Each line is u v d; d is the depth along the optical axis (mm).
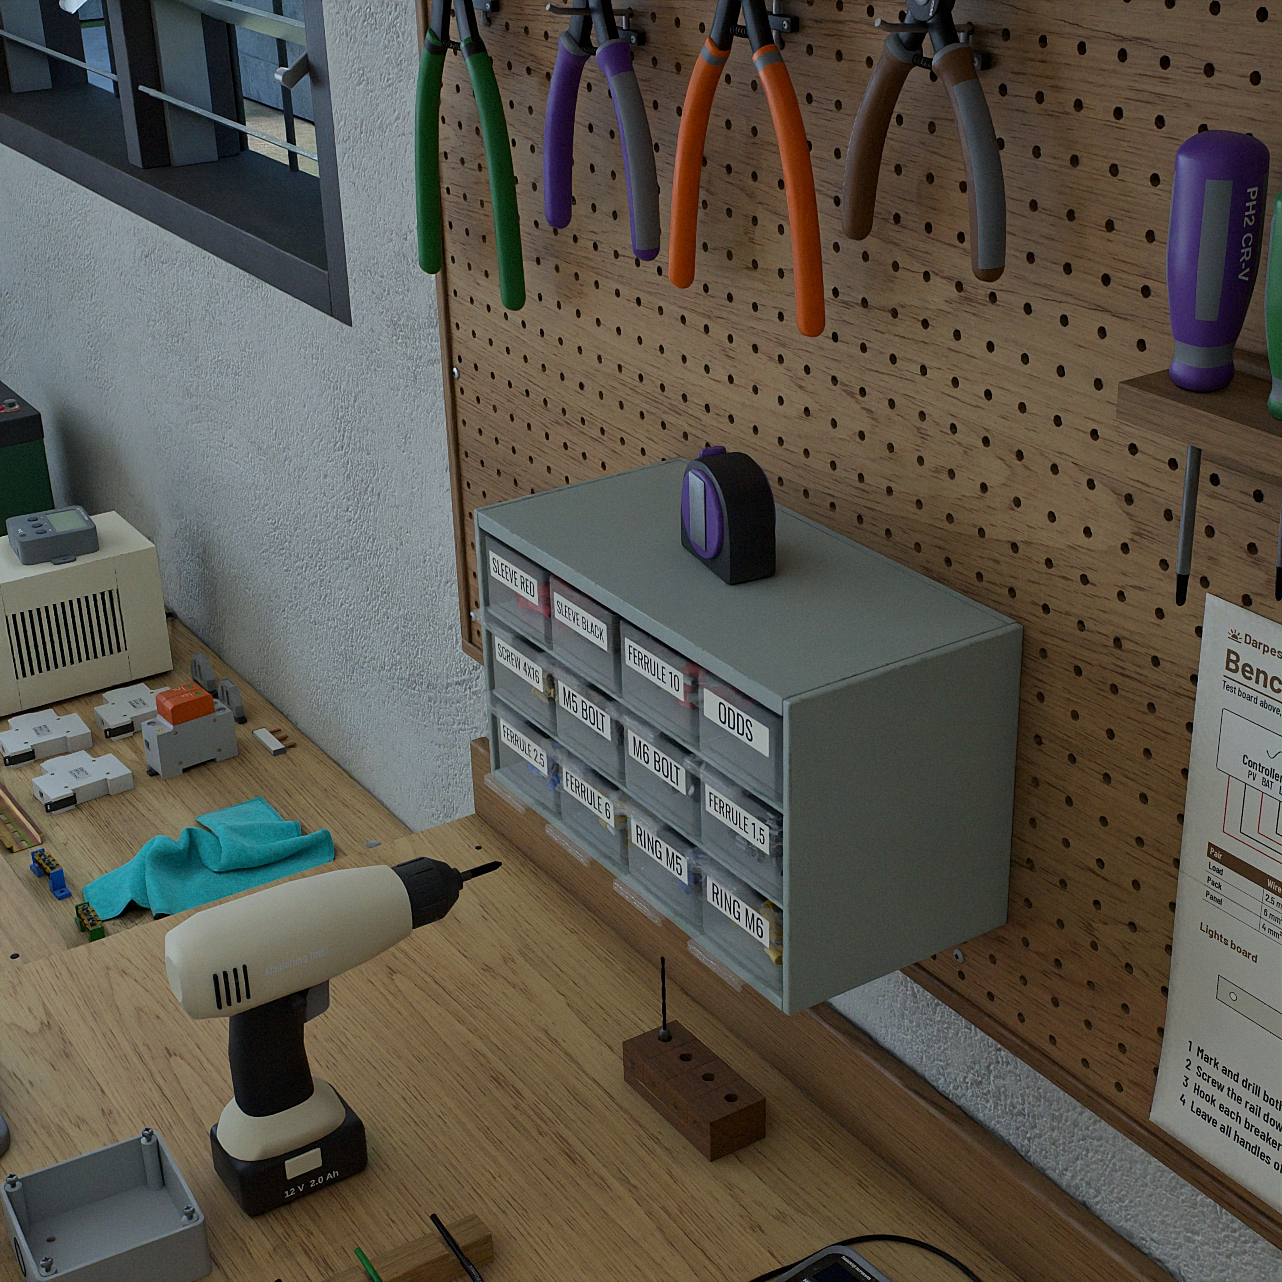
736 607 1088
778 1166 1317
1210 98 869
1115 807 1035
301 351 1847
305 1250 1260
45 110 2441
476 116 1412
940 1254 1238
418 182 1436
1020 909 1123
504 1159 1331
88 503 2557
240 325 1958
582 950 1544
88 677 2168
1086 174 940
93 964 1547
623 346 1325
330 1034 1458
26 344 2608
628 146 1196
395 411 1708
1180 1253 1120
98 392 2401
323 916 1240
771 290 1171
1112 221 940
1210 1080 1026
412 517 1734
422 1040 1449
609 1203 1290
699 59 1116
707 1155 1323
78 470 2557
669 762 1103
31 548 2114
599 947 1547
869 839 1050
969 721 1061
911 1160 1289
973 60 955
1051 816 1079
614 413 1357
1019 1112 1212
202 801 1969
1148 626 981
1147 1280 1120
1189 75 875
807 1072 1370
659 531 1187
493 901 1609
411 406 1679
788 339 1169
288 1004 1251
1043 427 1008
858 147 1020
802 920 1044
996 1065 1220
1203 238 818
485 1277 1234
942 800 1070
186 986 1212
